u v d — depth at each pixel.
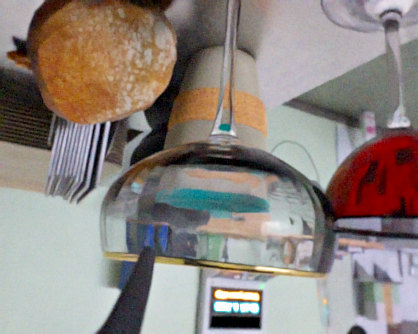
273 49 0.317
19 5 0.291
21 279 1.472
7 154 0.623
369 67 1.932
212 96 0.292
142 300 0.076
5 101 0.499
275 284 1.982
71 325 1.512
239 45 0.316
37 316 1.467
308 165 2.283
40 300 1.484
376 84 2.094
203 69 0.309
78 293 1.551
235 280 1.813
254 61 0.331
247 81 0.307
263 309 1.844
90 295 1.569
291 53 0.320
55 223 1.574
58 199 1.602
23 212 1.530
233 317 1.761
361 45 0.300
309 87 0.376
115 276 1.632
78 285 1.558
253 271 0.120
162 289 1.710
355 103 2.349
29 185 0.885
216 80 0.300
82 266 1.582
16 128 0.494
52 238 1.556
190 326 1.727
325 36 0.293
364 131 2.383
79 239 1.602
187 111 0.295
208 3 0.268
